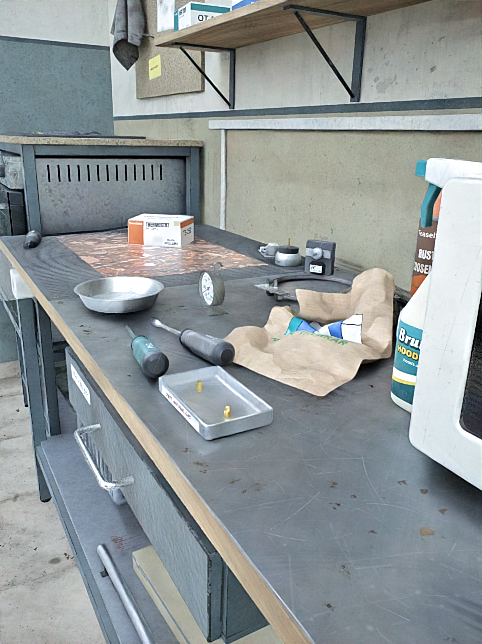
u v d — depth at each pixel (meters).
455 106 0.960
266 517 0.435
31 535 1.668
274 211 1.507
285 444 0.539
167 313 0.923
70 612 1.404
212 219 1.843
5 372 2.706
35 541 1.644
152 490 0.626
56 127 2.493
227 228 1.759
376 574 0.381
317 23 1.184
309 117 1.317
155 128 2.167
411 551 0.403
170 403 0.615
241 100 1.577
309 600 0.358
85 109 2.531
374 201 1.166
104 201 1.759
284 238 1.482
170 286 1.087
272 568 0.384
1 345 2.658
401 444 0.544
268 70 1.439
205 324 0.874
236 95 1.597
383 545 0.408
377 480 0.486
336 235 1.291
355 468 0.503
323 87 1.258
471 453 0.443
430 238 0.922
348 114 1.198
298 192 1.398
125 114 2.449
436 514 0.444
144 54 2.119
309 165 1.343
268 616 0.380
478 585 0.374
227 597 0.521
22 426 2.280
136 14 2.000
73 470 1.596
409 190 1.078
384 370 0.718
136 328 0.849
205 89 1.758
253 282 1.133
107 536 1.339
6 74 2.337
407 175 1.077
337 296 0.851
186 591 0.570
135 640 1.066
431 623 0.343
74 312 0.916
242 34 1.334
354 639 0.331
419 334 0.574
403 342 0.596
